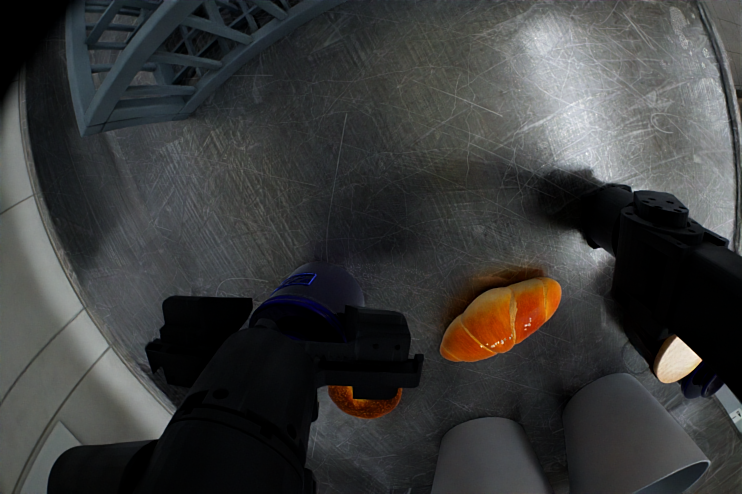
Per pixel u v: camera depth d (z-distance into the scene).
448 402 0.384
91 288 0.151
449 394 0.375
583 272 0.274
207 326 0.150
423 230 0.257
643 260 0.140
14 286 0.066
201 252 0.265
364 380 0.154
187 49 0.131
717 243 0.113
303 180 0.230
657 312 0.135
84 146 0.126
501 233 0.256
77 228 0.135
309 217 0.249
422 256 0.271
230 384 0.087
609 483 0.235
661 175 0.209
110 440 0.145
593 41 0.147
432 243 0.264
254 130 0.200
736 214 0.213
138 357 0.194
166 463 0.051
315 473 0.383
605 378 0.353
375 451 0.462
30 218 0.079
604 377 0.356
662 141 0.189
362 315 0.161
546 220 0.247
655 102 0.168
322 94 0.188
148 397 0.207
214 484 0.053
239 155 0.212
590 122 0.193
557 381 0.362
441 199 0.241
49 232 0.108
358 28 0.155
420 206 0.245
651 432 0.246
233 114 0.189
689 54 0.124
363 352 0.154
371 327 0.159
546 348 0.330
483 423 0.391
